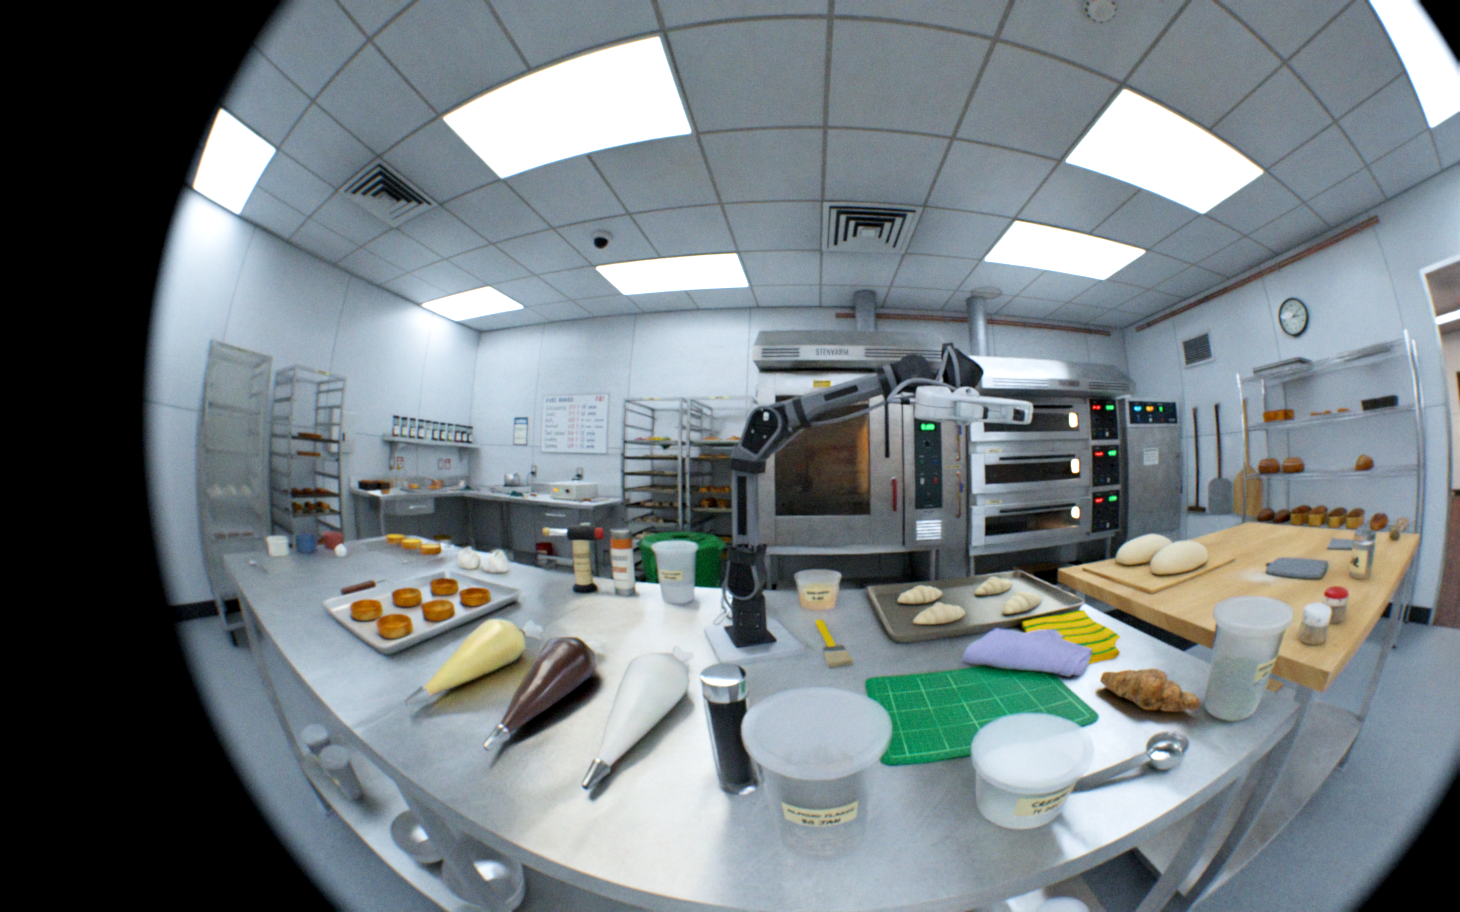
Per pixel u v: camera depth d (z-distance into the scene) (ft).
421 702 0.794
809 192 6.657
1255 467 7.271
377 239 4.286
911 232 8.051
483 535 10.776
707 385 11.985
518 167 4.430
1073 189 5.955
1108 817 0.659
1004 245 8.320
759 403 8.520
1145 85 3.182
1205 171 4.338
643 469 11.584
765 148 5.384
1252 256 6.362
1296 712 0.636
